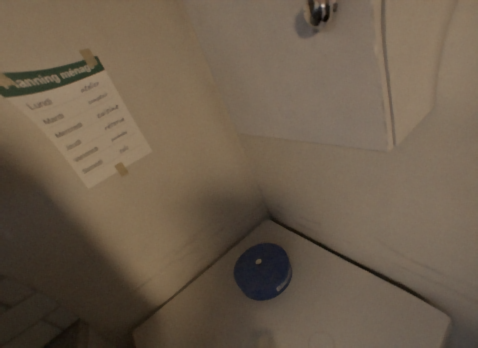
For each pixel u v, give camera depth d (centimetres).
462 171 40.0
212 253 99.3
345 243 78.7
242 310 76.4
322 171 67.6
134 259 81.4
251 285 76.0
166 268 88.9
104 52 64.3
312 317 66.9
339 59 29.3
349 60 28.4
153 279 86.9
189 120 82.2
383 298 64.0
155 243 84.5
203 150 87.3
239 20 38.0
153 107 74.9
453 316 61.1
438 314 57.8
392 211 56.4
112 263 77.4
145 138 75.5
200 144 86.2
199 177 88.7
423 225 51.5
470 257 48.2
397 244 60.8
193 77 79.9
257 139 83.9
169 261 89.0
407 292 63.1
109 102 67.6
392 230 59.6
